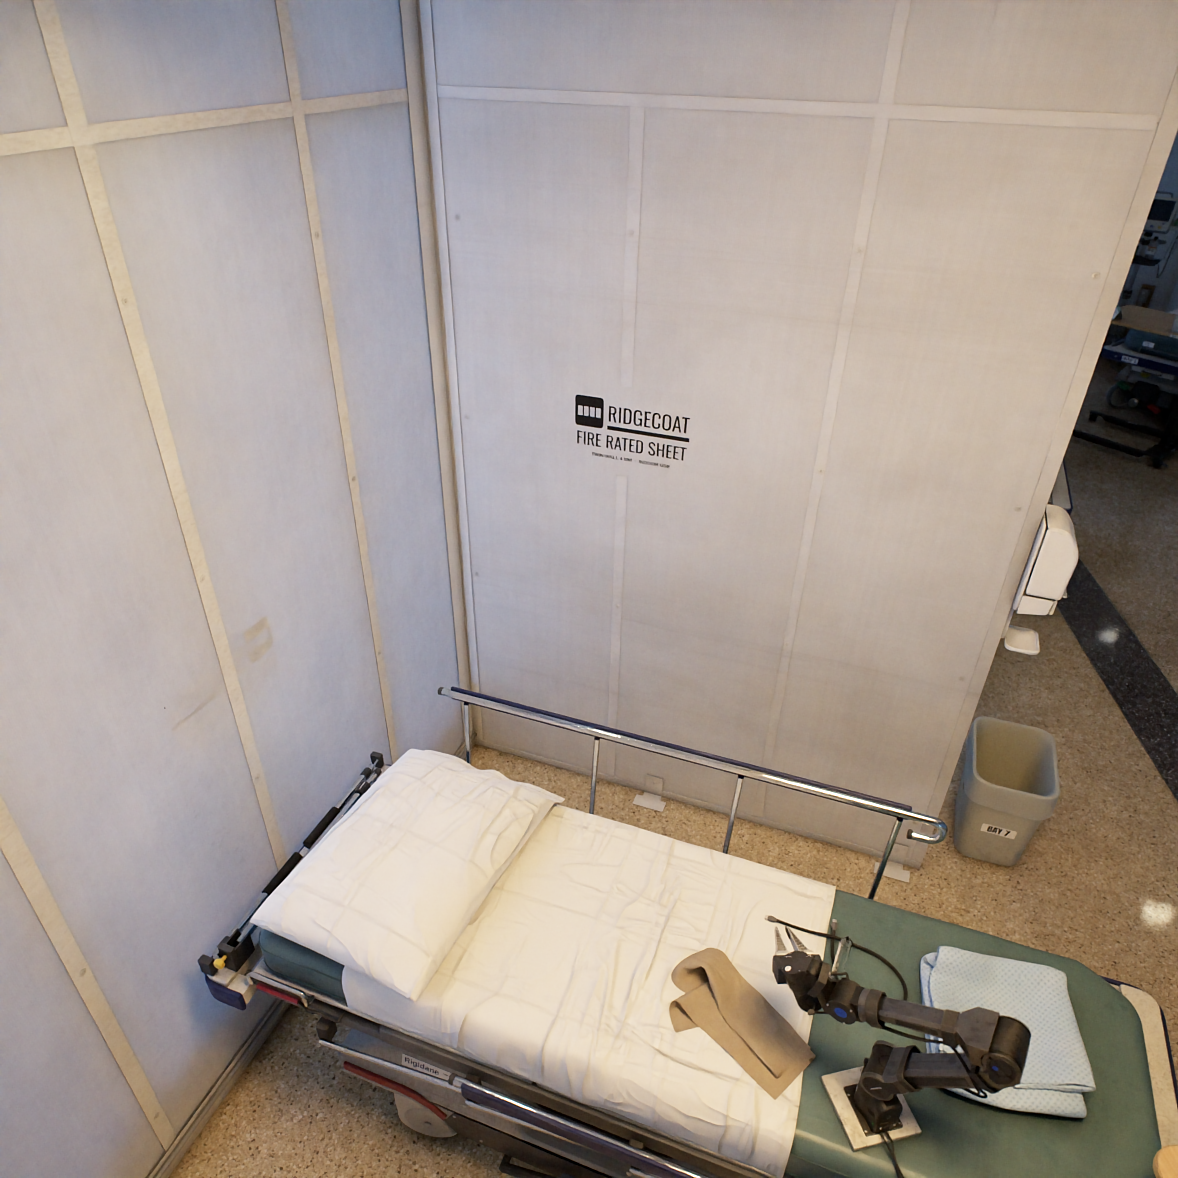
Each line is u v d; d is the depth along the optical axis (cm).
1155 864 315.5
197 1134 234.7
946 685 269.5
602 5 206.1
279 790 237.8
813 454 245.7
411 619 288.6
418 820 212.8
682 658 300.8
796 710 295.0
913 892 303.9
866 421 235.6
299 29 185.0
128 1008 199.7
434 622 305.1
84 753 172.3
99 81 145.1
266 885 241.7
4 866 160.2
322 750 254.2
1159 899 302.9
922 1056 158.4
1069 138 188.2
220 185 174.0
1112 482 578.4
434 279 256.2
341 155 206.3
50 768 165.3
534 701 337.7
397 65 219.0
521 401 270.1
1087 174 190.4
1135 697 393.7
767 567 270.0
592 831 229.1
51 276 144.5
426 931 190.6
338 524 237.4
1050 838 324.9
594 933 203.7
